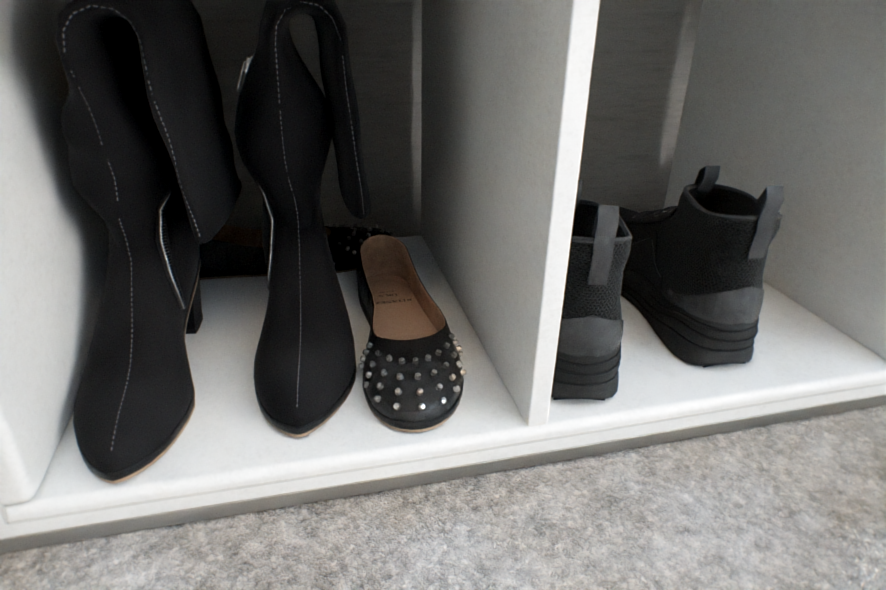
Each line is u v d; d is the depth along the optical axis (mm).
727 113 711
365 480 439
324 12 426
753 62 663
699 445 497
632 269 624
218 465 419
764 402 503
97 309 537
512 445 457
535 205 403
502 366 505
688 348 530
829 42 568
